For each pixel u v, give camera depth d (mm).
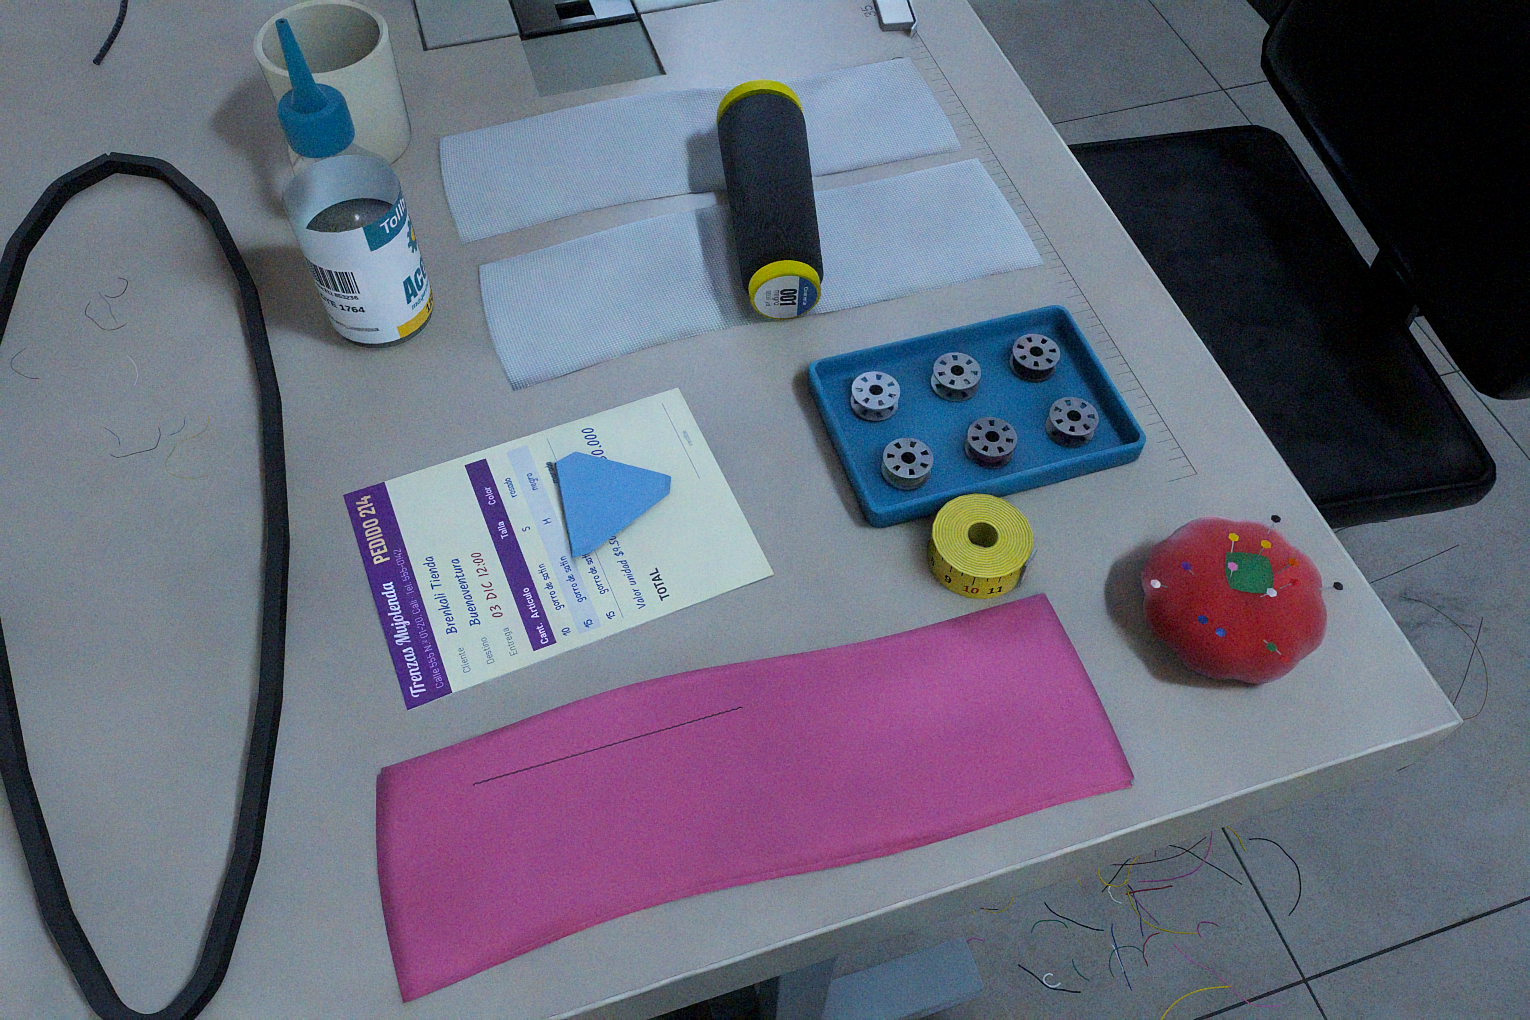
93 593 471
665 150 623
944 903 425
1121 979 1130
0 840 416
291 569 479
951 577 474
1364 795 1238
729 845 419
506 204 598
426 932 401
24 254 569
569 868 414
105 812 422
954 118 645
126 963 394
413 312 534
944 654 463
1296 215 1046
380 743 439
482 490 501
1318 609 446
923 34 686
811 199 561
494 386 534
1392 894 1181
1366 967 1142
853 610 475
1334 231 1049
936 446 517
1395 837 1214
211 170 608
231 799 426
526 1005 390
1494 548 1412
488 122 634
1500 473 1474
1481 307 817
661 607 472
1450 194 838
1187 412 535
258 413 522
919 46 680
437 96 645
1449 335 856
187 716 443
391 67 581
